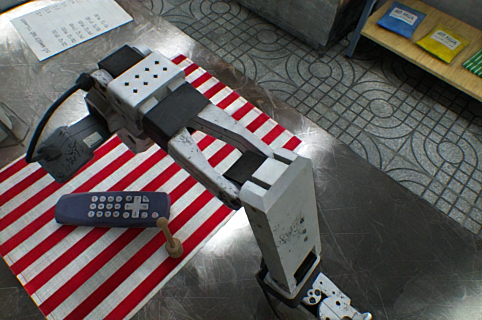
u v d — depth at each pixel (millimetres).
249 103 566
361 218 468
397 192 492
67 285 402
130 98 233
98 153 502
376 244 449
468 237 460
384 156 1558
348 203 479
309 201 247
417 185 1484
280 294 314
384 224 465
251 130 537
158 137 240
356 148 1575
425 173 1519
